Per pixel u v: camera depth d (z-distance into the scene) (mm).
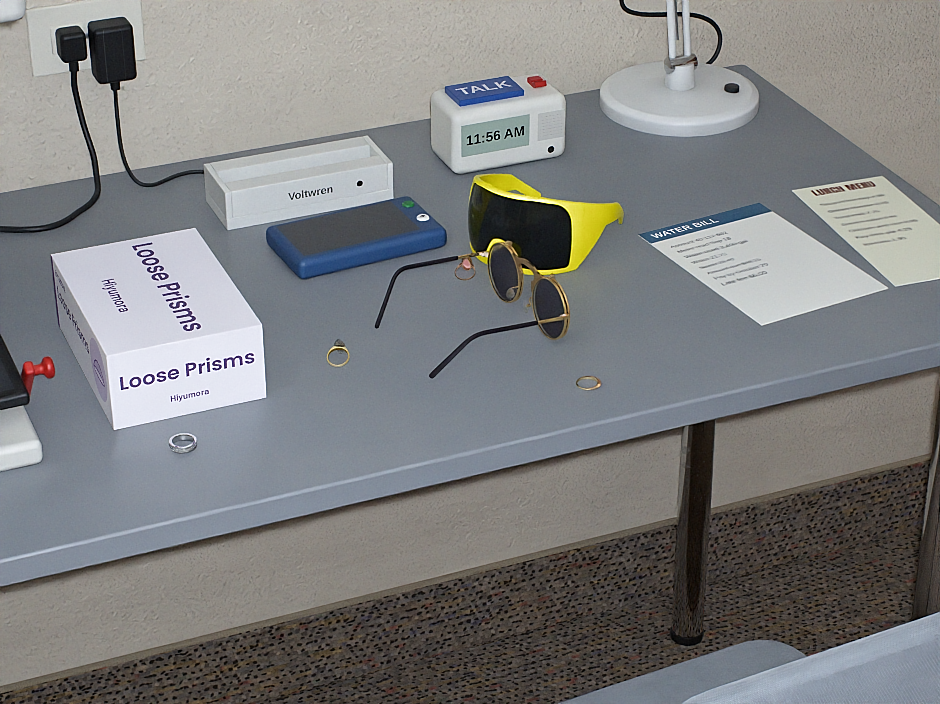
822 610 2754
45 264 2007
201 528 1659
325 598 2576
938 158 2633
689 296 1951
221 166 2097
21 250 2032
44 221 2084
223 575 2500
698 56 2424
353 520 2538
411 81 2295
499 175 2064
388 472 1706
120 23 2104
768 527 2794
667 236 2051
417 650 2655
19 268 2001
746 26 2431
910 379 2788
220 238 2052
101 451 1730
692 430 2536
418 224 2030
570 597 2714
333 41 2237
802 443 2765
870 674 1385
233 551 2490
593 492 2664
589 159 2203
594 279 1979
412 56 2281
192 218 2089
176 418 1773
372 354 1862
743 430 2715
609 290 1961
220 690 2562
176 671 2523
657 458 2680
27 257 2020
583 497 2662
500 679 2635
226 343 1760
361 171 2094
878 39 2512
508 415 1776
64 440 1744
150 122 2198
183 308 1789
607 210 2004
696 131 2248
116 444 1739
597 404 1790
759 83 2371
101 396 1778
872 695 1399
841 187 2142
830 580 2809
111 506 1663
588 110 2309
